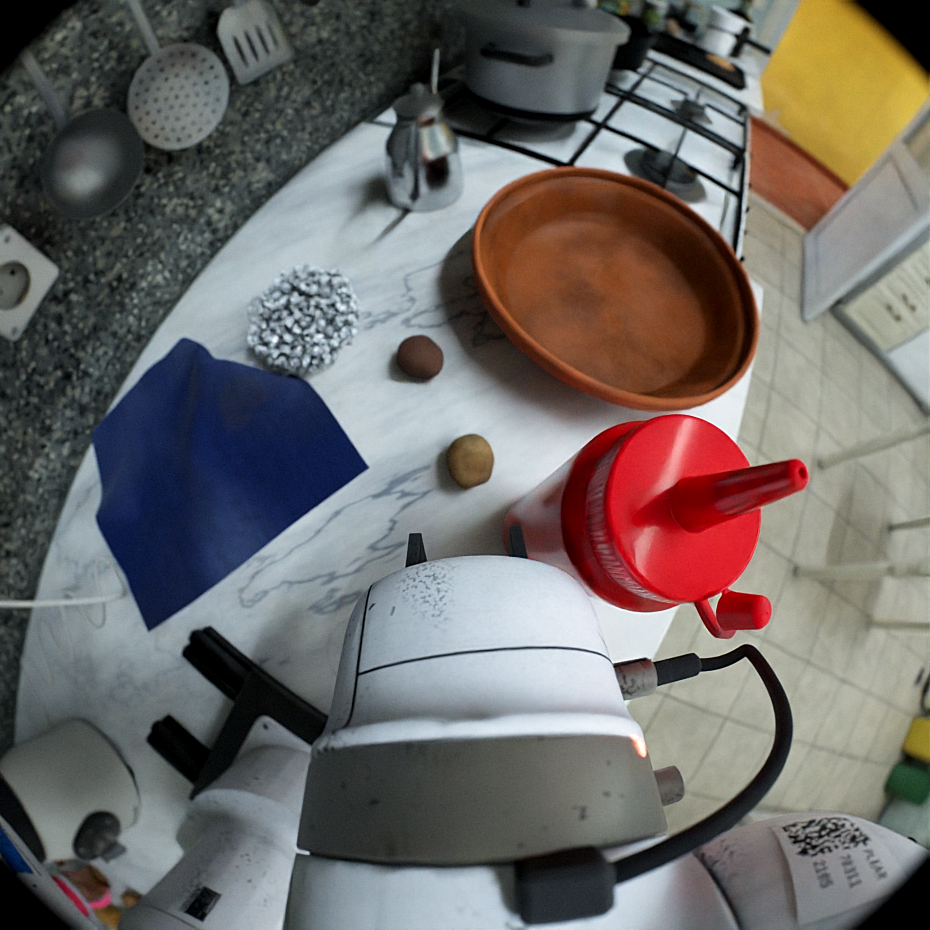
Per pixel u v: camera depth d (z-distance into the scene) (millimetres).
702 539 99
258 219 384
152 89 154
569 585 100
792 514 1212
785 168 1782
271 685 244
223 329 348
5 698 218
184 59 154
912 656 1034
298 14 215
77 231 195
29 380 215
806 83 1269
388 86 418
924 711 935
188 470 305
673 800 58
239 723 235
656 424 107
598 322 341
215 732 262
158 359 341
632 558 98
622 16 452
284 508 308
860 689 1026
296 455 317
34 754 148
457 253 367
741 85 553
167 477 312
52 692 251
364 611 97
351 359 339
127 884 185
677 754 1021
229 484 310
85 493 307
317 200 388
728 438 106
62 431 275
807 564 1168
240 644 283
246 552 299
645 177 463
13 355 187
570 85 358
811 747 981
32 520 261
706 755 1013
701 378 304
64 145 120
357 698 73
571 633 84
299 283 316
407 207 375
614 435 128
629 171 469
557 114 408
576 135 489
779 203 1644
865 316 1255
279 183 391
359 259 365
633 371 331
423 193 354
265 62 221
